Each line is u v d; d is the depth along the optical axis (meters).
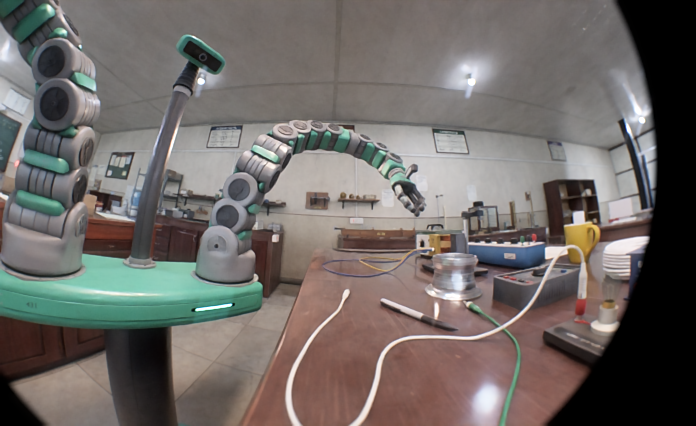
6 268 0.102
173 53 2.130
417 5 1.351
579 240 0.200
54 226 0.191
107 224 0.827
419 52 1.874
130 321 0.221
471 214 0.438
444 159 3.097
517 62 1.502
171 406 0.243
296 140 0.631
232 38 1.964
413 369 0.110
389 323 0.207
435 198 2.917
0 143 1.727
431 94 2.524
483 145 3.039
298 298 0.307
